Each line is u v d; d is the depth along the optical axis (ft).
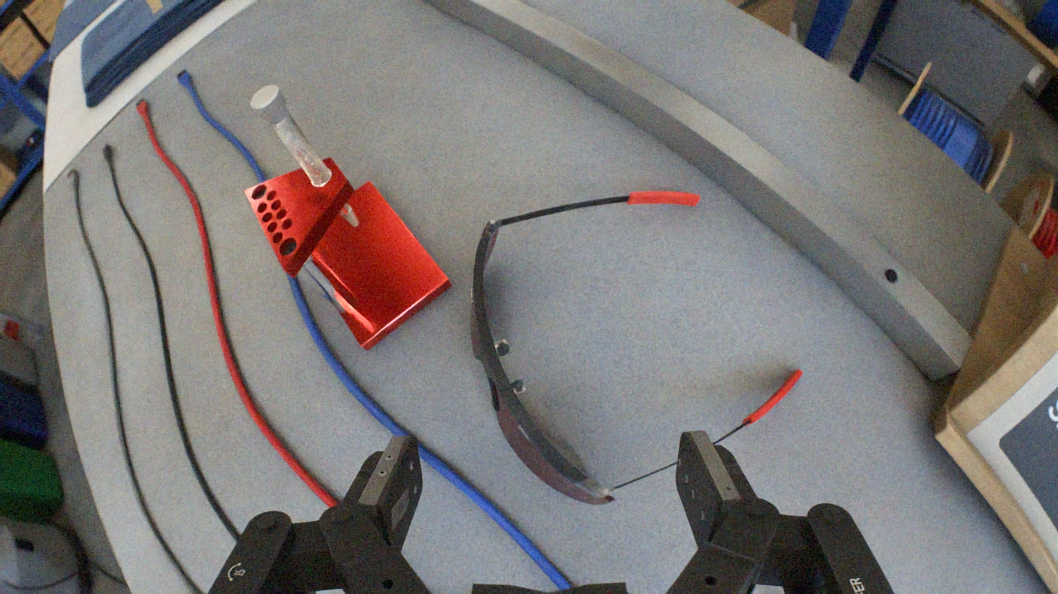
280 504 0.809
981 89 3.784
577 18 1.238
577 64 1.053
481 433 0.827
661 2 1.241
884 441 0.713
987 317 0.722
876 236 0.873
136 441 0.892
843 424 0.741
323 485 0.817
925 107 2.050
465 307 0.924
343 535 0.324
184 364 0.954
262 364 0.929
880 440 0.716
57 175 1.400
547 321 0.893
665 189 0.975
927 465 0.676
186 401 0.917
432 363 0.888
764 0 2.588
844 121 1.002
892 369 0.762
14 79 5.305
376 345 0.915
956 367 0.655
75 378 0.986
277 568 0.292
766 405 0.729
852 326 0.808
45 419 4.293
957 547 0.596
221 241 1.078
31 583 2.552
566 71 1.109
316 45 1.355
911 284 0.723
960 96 4.115
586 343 0.868
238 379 0.906
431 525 0.772
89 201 1.268
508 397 0.678
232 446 0.865
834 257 0.803
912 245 0.852
